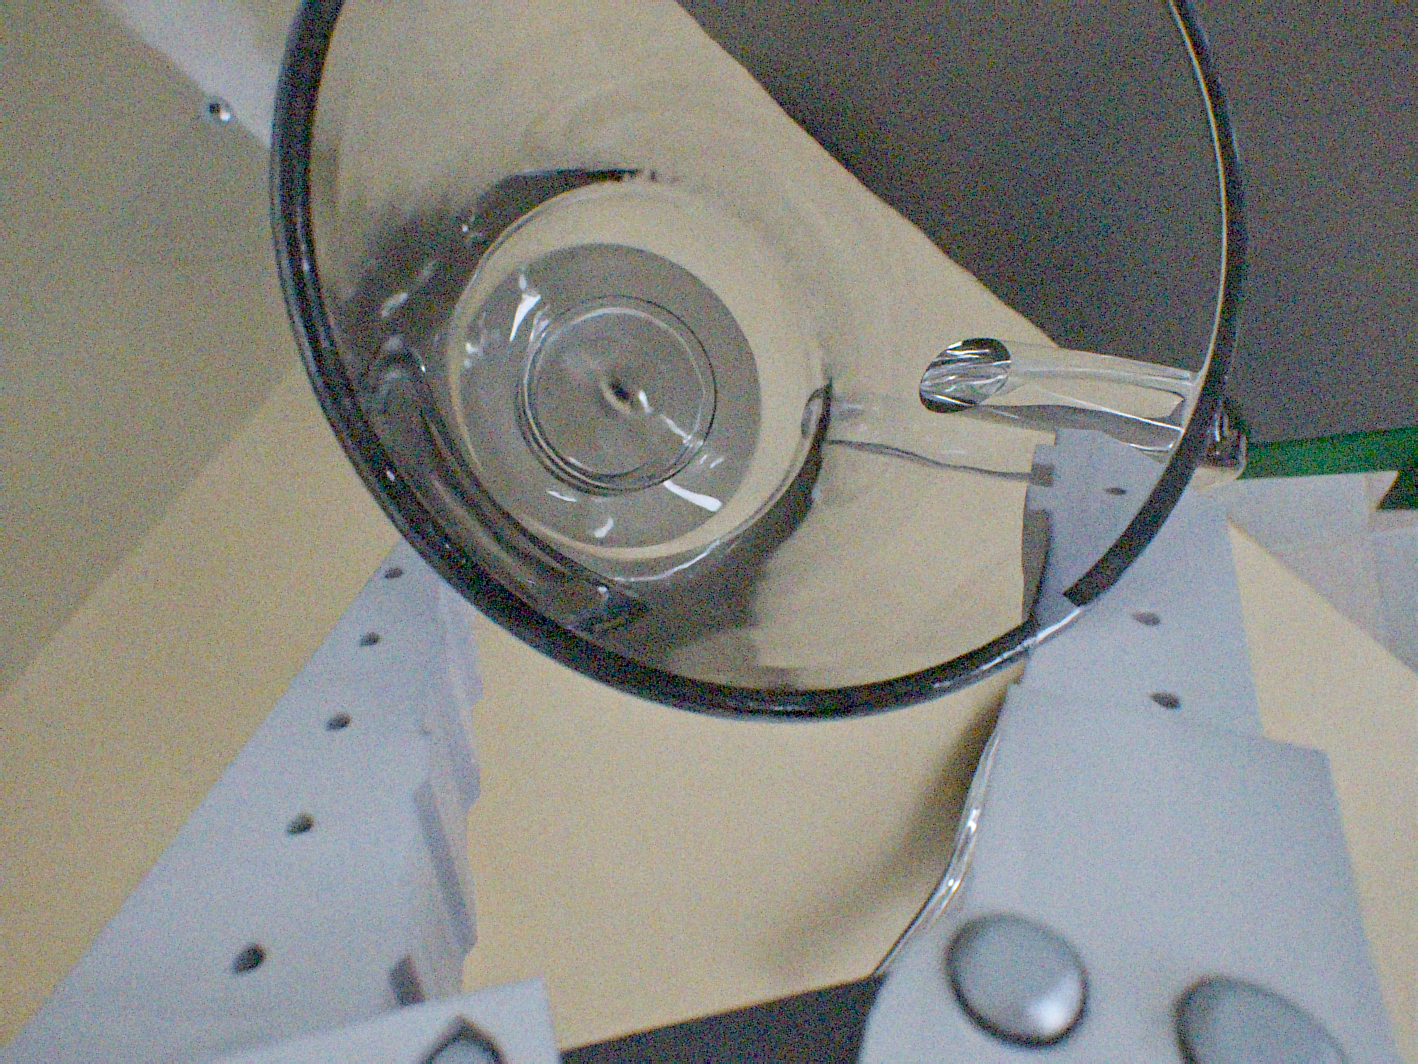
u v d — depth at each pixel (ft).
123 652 0.660
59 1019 0.197
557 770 0.722
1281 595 0.863
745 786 0.754
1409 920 0.884
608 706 0.731
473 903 0.284
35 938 0.649
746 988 0.752
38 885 0.649
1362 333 0.780
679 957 0.741
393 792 0.238
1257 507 4.256
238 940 0.207
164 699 0.665
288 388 0.685
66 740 0.653
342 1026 0.169
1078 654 0.261
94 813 0.656
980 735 0.799
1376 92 0.612
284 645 0.682
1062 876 0.172
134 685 0.661
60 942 0.651
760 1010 0.181
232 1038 0.190
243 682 0.676
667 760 0.740
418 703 0.264
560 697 0.723
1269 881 0.171
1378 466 0.919
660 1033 0.178
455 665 0.301
